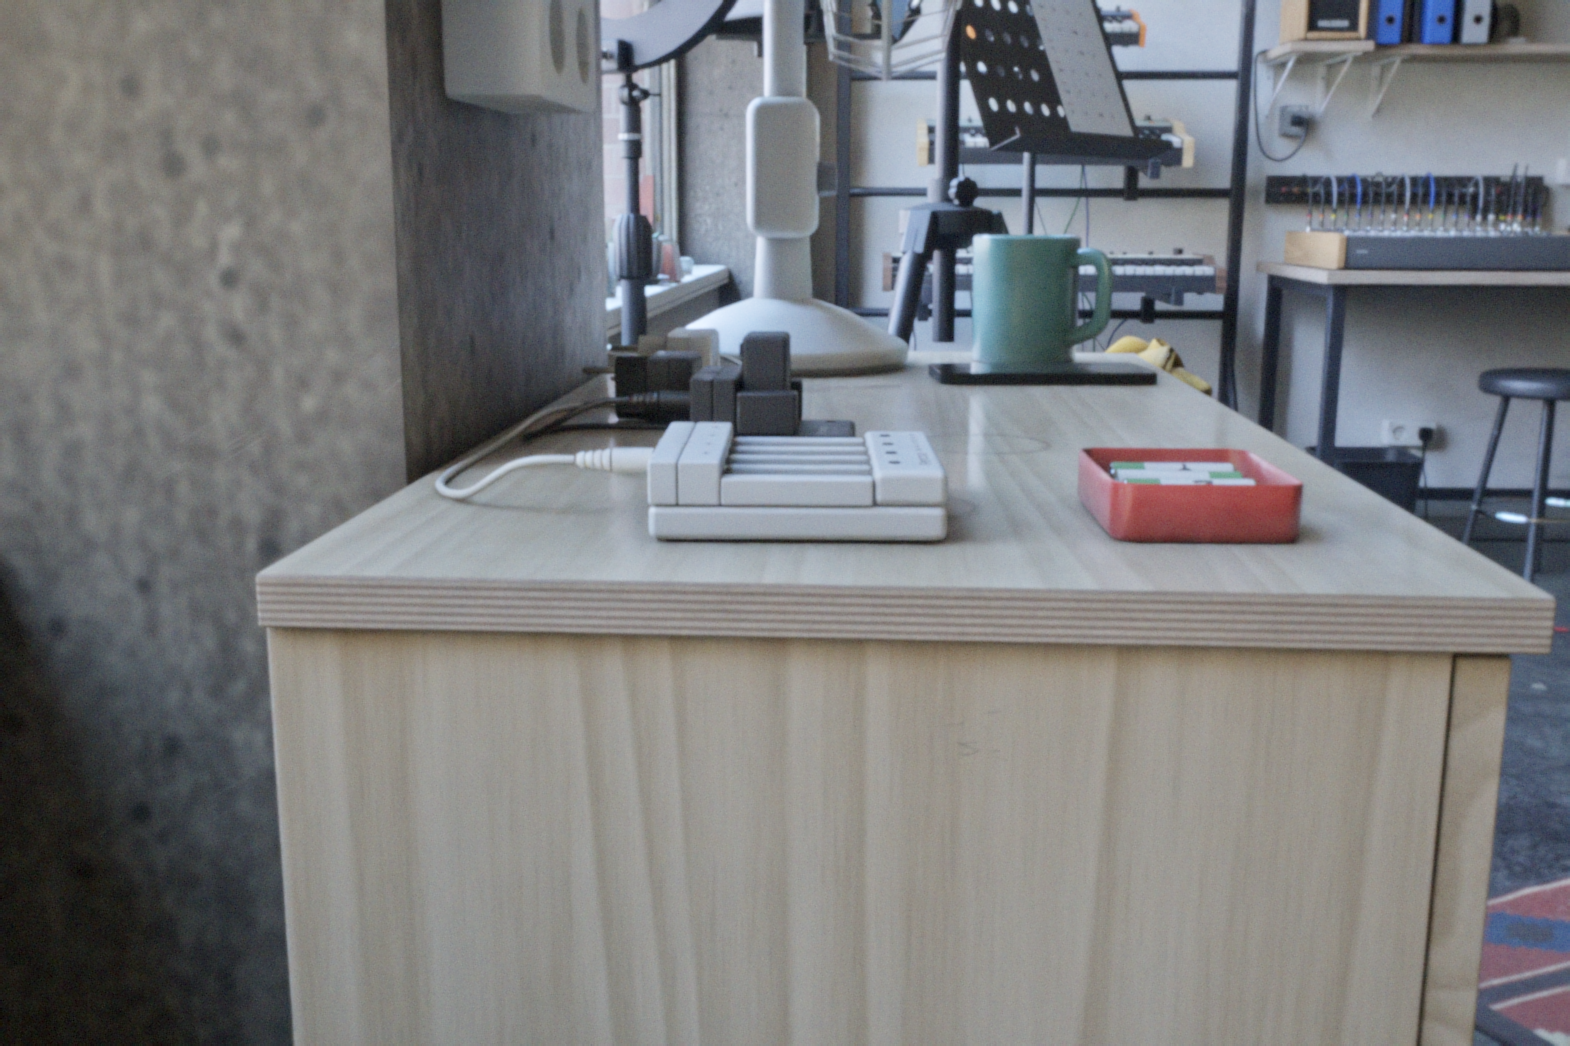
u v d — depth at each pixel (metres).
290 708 0.509
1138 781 0.494
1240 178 4.020
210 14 0.642
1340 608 0.473
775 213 1.110
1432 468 4.252
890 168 4.187
